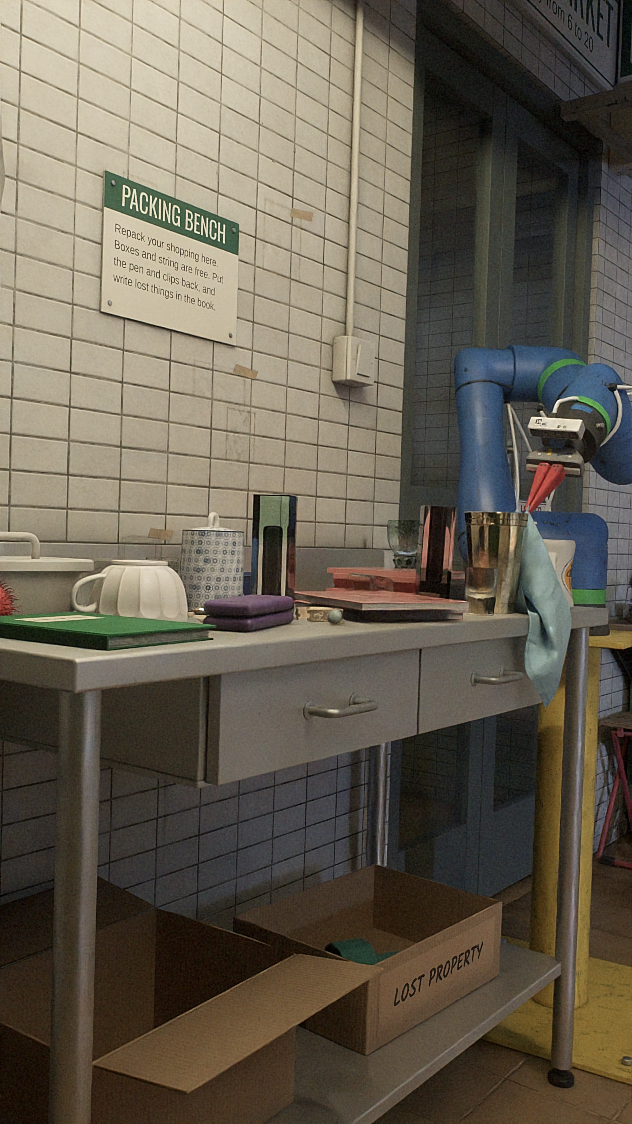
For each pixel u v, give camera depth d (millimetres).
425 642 1296
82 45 1461
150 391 1595
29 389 1413
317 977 1220
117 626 990
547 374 2147
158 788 1645
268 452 1831
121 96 1523
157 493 1616
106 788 1556
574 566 2035
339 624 1254
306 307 1901
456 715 1422
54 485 1454
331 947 1706
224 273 1711
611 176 3056
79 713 883
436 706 1376
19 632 976
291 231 1857
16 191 1383
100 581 1179
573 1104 1737
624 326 3191
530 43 2592
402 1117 1681
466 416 2152
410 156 2165
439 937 1580
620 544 3242
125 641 935
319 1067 1411
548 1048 1902
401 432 2182
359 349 1957
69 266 1459
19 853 1432
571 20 2731
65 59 1438
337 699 1191
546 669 1534
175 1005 1440
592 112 2646
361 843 2124
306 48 1869
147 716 1080
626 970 2265
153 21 1568
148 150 1571
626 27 2964
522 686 1588
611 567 3188
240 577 1321
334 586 1808
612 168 3032
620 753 3113
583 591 2036
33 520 1427
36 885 1458
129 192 1536
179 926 1435
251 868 1841
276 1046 1285
